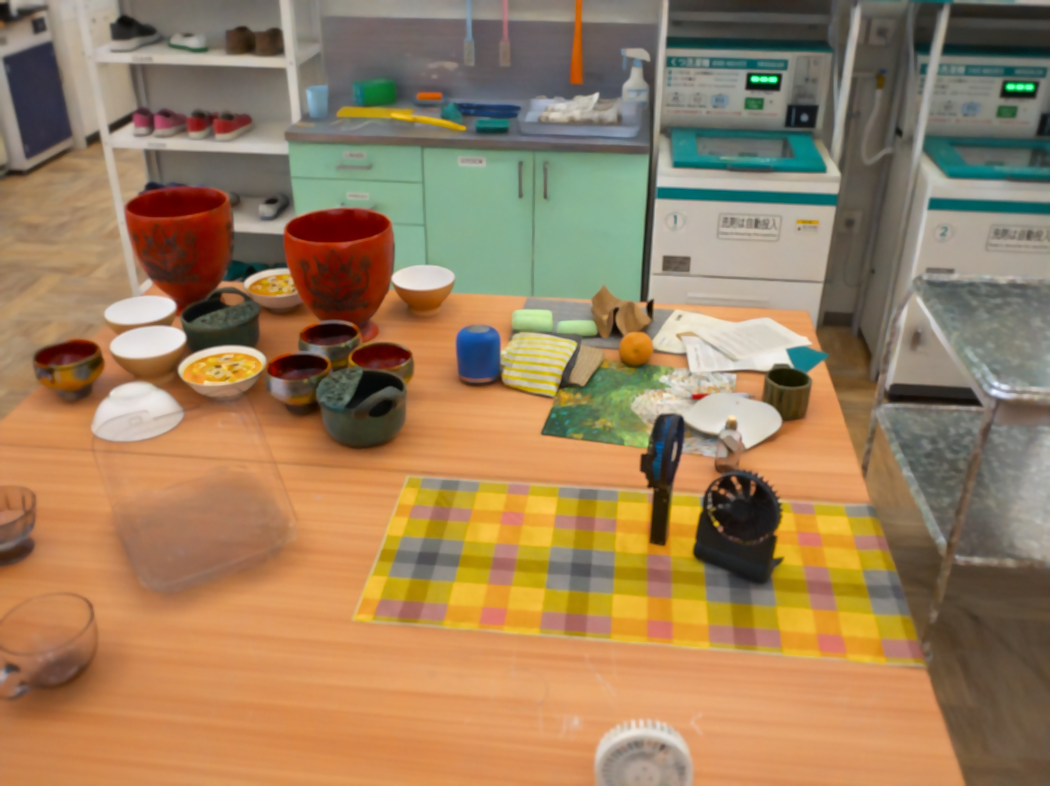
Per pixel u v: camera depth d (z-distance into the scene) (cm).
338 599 140.2
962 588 263.0
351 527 154.8
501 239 343.9
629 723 121.1
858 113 360.3
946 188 309.2
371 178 338.4
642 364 202.6
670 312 224.3
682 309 226.8
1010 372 203.4
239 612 137.8
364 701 123.8
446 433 179.2
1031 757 214.8
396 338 212.7
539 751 117.3
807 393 182.6
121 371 198.8
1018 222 311.8
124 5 371.5
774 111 345.7
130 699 123.8
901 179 344.2
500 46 365.2
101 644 132.1
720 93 344.7
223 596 140.6
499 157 330.2
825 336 394.9
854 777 114.4
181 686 125.8
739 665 129.7
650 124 373.2
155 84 386.0
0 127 556.4
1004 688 232.2
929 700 124.7
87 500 160.5
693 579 144.5
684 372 199.8
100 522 155.4
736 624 136.3
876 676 128.2
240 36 345.3
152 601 139.6
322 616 137.2
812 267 325.9
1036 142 336.9
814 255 323.9
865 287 384.5
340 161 336.7
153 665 128.9
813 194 314.4
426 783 113.2
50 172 576.1
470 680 127.0
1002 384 197.2
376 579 143.9
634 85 355.3
